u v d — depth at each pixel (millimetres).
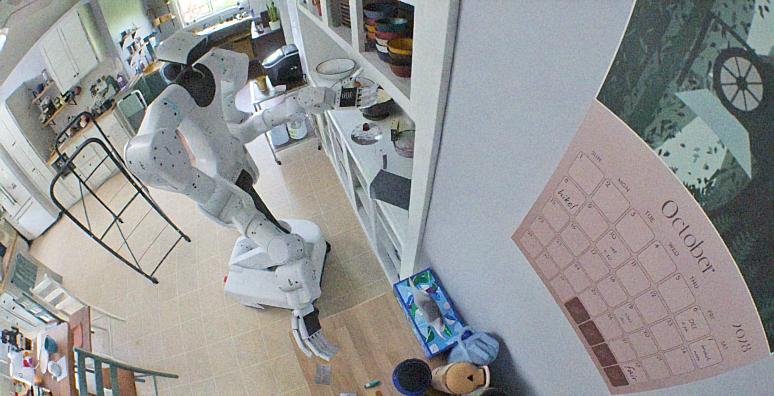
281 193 2150
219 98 646
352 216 2023
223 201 687
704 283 112
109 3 1227
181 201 2106
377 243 1596
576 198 237
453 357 612
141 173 452
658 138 132
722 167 85
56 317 824
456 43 319
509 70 261
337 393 641
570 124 218
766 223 53
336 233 1936
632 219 178
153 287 1593
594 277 239
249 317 1550
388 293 821
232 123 851
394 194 1036
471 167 417
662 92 114
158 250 1791
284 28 2609
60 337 587
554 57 199
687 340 126
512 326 458
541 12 184
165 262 1732
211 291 1631
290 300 662
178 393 1166
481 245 476
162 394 1129
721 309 93
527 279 374
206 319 1508
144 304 1498
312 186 2193
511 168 329
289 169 2310
